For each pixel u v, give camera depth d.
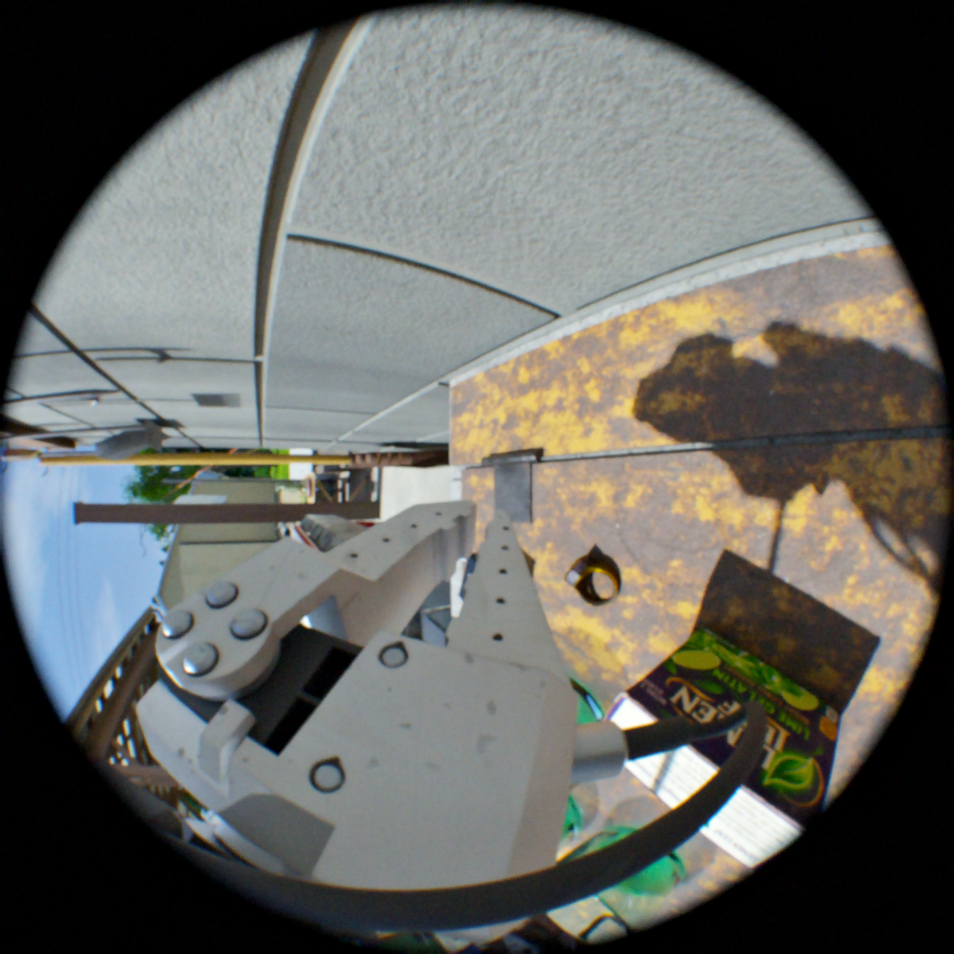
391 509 2.133
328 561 0.059
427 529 0.091
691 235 0.119
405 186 0.105
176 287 0.135
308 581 0.054
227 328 0.203
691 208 0.101
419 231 0.135
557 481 0.211
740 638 0.114
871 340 0.066
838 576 0.081
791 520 0.101
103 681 1.614
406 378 0.369
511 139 0.082
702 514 0.136
